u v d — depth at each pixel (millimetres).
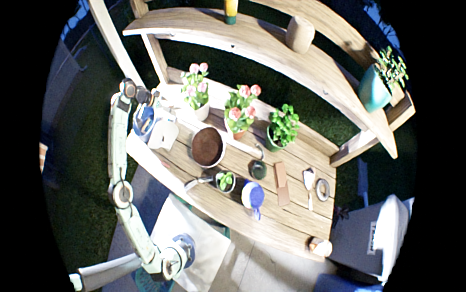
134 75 884
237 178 596
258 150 645
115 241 1074
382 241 378
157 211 1276
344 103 246
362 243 592
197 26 307
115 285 847
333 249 957
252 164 620
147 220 1229
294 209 546
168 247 455
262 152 634
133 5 338
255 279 1065
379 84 157
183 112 713
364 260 489
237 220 532
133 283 925
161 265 322
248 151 642
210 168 609
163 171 595
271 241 499
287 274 1066
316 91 412
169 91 771
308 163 630
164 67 714
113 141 250
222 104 736
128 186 272
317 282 948
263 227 522
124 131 284
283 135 498
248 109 435
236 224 526
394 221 317
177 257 426
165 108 419
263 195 453
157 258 321
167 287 980
